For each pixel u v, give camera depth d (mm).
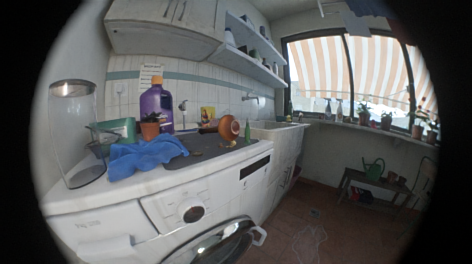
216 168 190
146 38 256
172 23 232
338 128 913
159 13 173
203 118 498
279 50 1226
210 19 334
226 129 290
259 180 319
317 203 890
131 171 119
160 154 196
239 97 989
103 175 91
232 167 221
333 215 658
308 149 1256
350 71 640
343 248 297
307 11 626
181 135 422
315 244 454
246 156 247
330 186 1023
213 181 188
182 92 619
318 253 369
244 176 253
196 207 145
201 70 668
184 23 263
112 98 318
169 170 148
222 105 872
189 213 137
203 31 335
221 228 215
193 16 275
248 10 776
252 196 321
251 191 307
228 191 224
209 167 179
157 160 158
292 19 855
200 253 146
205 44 418
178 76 569
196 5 251
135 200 97
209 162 186
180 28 272
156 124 307
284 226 712
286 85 1210
